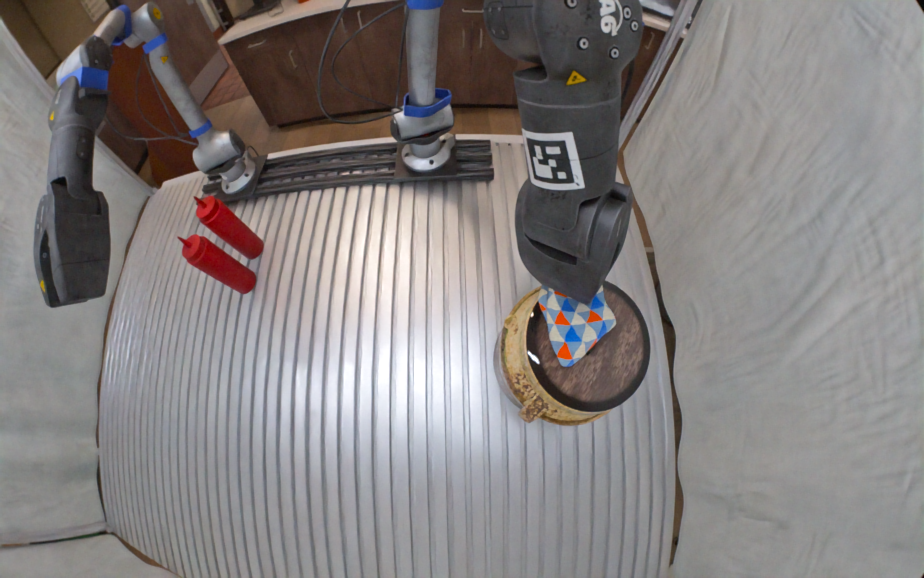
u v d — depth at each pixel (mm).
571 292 272
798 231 224
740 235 331
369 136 1777
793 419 220
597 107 135
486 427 482
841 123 122
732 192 339
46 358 289
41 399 251
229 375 495
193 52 1727
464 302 555
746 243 319
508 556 397
